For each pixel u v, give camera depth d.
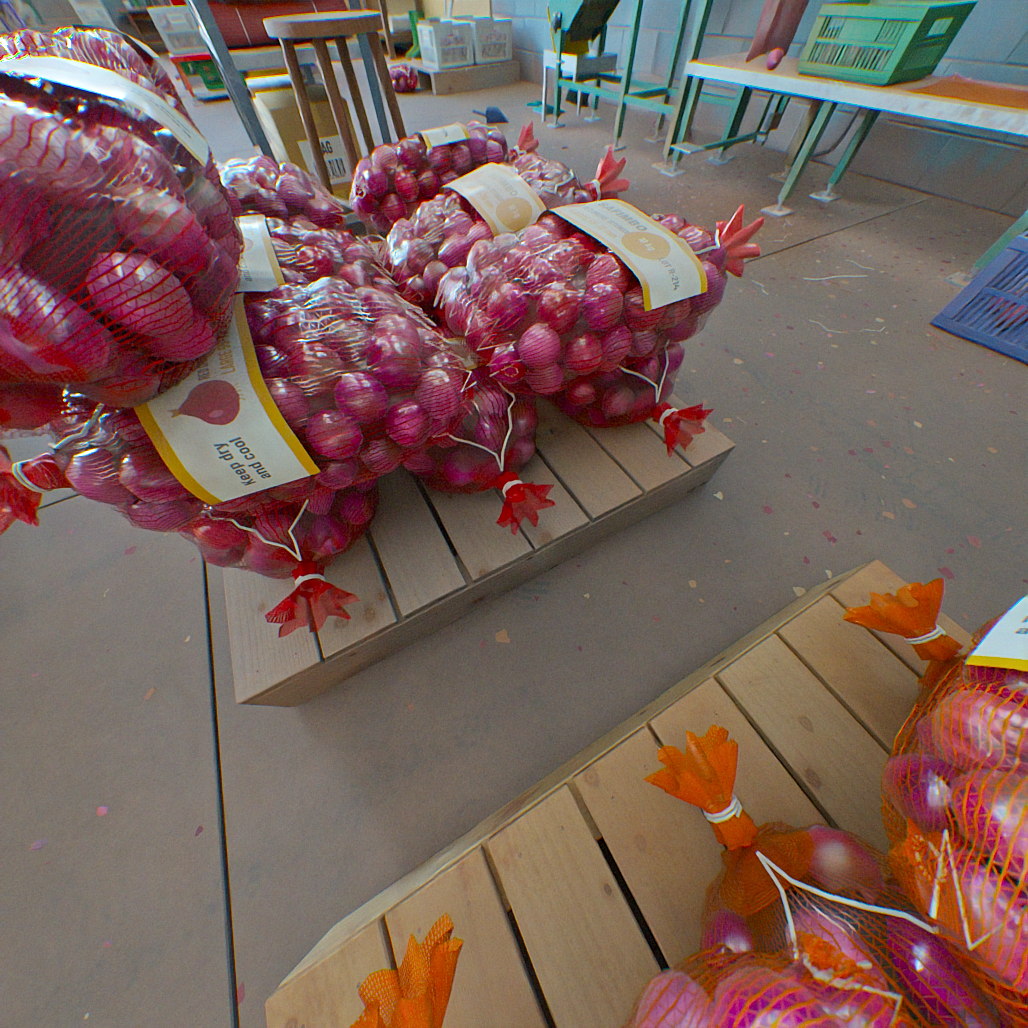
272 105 1.304
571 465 0.693
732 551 0.739
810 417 0.944
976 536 0.743
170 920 0.470
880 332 1.144
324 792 0.539
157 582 0.735
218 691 0.620
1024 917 0.181
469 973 0.346
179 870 0.496
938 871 0.211
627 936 0.357
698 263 0.464
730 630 0.653
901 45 1.212
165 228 0.246
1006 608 0.661
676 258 0.460
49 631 0.685
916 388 0.995
